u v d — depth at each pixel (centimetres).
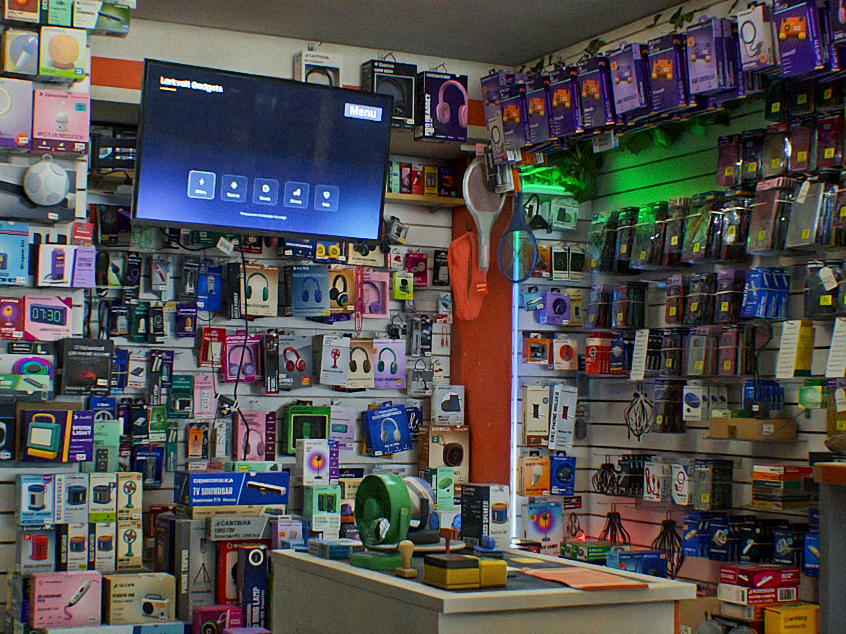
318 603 325.4
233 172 507.3
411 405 678.2
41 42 488.7
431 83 610.1
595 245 613.0
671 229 568.5
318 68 591.8
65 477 469.5
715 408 558.3
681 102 500.8
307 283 631.3
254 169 511.4
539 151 599.5
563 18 558.9
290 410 634.8
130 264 603.1
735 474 560.5
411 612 283.9
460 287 625.2
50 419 485.4
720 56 481.5
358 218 535.0
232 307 618.0
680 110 517.7
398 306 677.7
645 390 615.4
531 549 572.2
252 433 633.6
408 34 587.4
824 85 496.6
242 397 642.1
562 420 630.6
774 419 522.9
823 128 496.6
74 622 451.3
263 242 649.8
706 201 553.6
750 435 519.9
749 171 530.4
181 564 471.2
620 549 575.2
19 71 486.5
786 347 504.9
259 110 510.3
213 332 637.6
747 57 471.6
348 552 335.7
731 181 540.1
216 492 479.7
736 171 540.7
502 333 644.6
